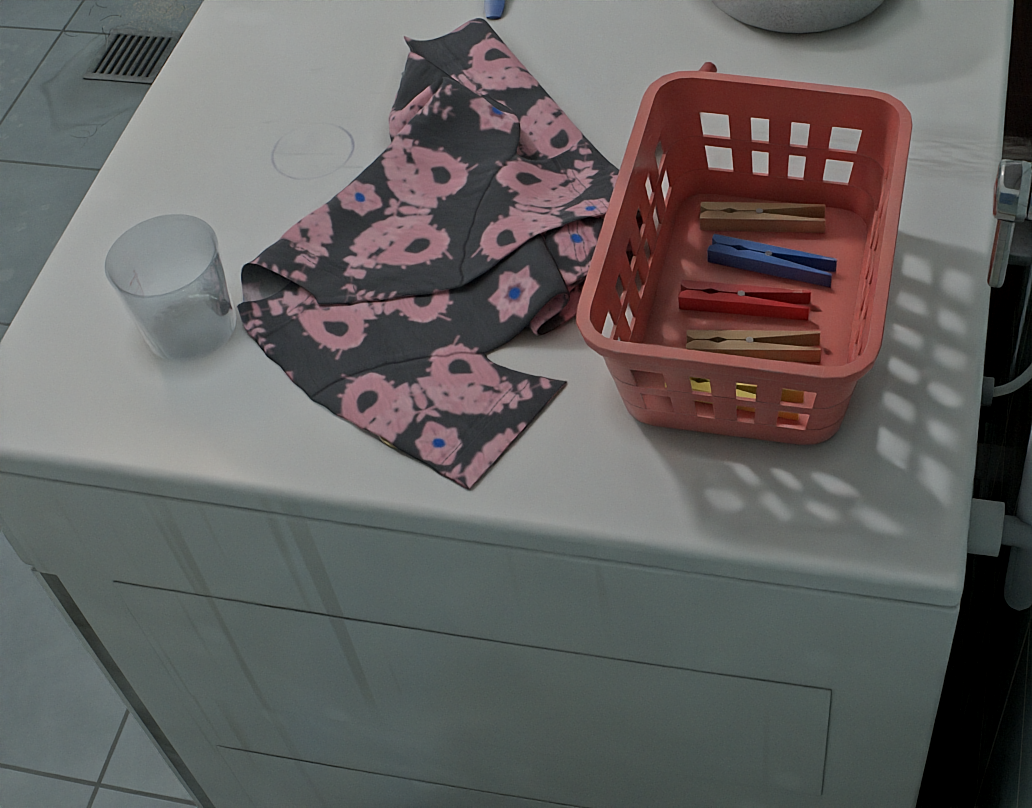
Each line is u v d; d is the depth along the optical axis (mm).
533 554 784
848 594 769
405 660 901
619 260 790
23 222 2085
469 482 780
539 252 844
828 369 725
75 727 1625
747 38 995
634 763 965
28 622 1703
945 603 760
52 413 808
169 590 882
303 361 827
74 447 794
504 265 852
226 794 1140
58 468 793
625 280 802
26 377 823
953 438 802
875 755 907
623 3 1016
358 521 785
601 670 871
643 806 1022
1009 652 1146
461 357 829
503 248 855
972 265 875
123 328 844
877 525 769
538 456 793
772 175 888
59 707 1639
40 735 1619
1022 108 1385
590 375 825
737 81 847
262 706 991
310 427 803
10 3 2387
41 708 1638
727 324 842
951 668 1681
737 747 923
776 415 771
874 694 846
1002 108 958
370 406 808
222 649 932
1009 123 1402
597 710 913
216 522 810
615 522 769
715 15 1009
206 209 900
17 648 1682
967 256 879
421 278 860
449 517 772
